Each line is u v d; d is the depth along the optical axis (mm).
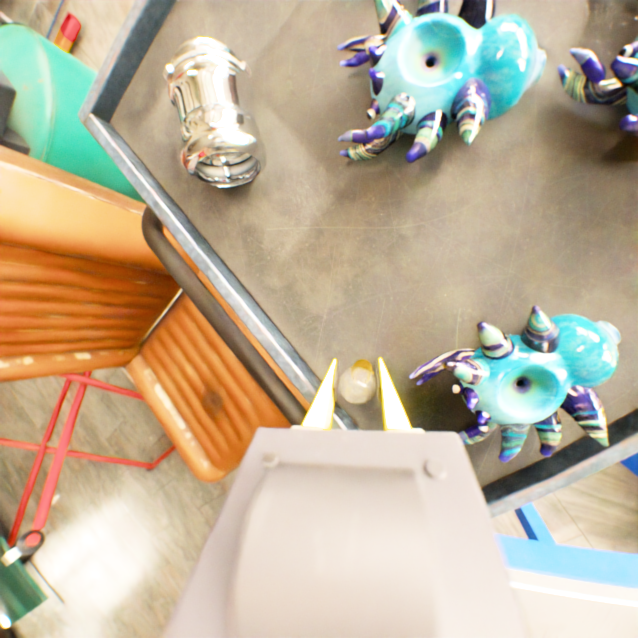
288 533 50
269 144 189
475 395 150
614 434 153
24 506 1038
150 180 217
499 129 147
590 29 122
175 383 771
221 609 54
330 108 172
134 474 1709
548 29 128
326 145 178
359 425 215
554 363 132
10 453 2271
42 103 497
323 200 187
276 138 187
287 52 172
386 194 174
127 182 734
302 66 171
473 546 57
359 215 182
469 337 177
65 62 525
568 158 139
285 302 212
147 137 218
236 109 150
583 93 122
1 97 415
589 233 144
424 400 195
